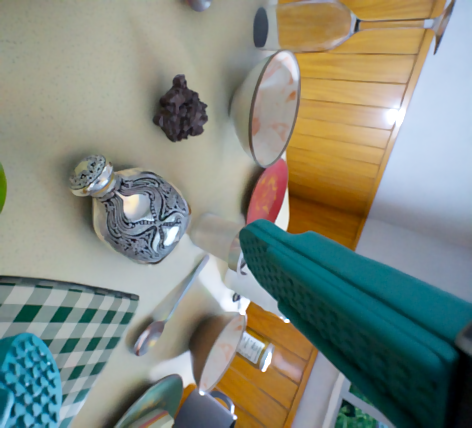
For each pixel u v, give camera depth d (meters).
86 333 0.257
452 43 0.712
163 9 0.223
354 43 0.820
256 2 0.330
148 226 0.230
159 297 0.350
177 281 0.376
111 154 0.224
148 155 0.259
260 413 0.968
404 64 0.791
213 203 0.394
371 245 1.306
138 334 0.336
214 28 0.282
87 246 0.232
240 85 0.315
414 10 0.690
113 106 0.212
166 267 0.343
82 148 0.202
